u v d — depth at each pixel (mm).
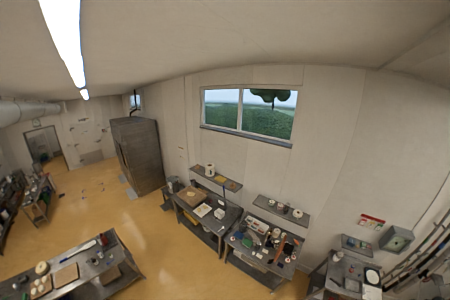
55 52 471
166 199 3519
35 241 1275
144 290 1384
